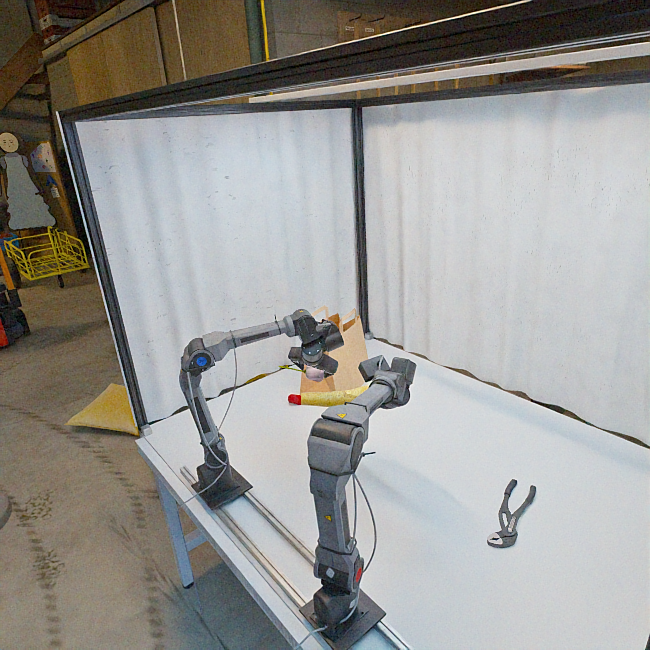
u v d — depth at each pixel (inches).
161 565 81.47
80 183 52.96
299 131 71.18
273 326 48.17
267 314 75.66
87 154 54.64
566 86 50.72
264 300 74.66
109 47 176.36
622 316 54.86
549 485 51.93
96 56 187.95
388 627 37.76
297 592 41.07
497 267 65.79
